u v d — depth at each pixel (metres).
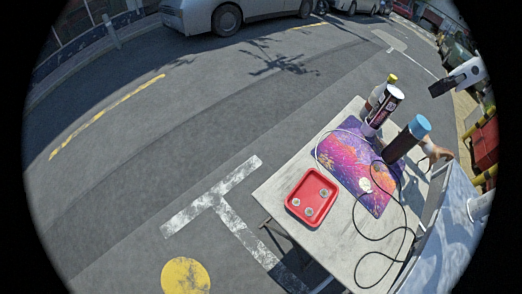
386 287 0.283
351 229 0.382
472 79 0.170
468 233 0.324
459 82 0.192
